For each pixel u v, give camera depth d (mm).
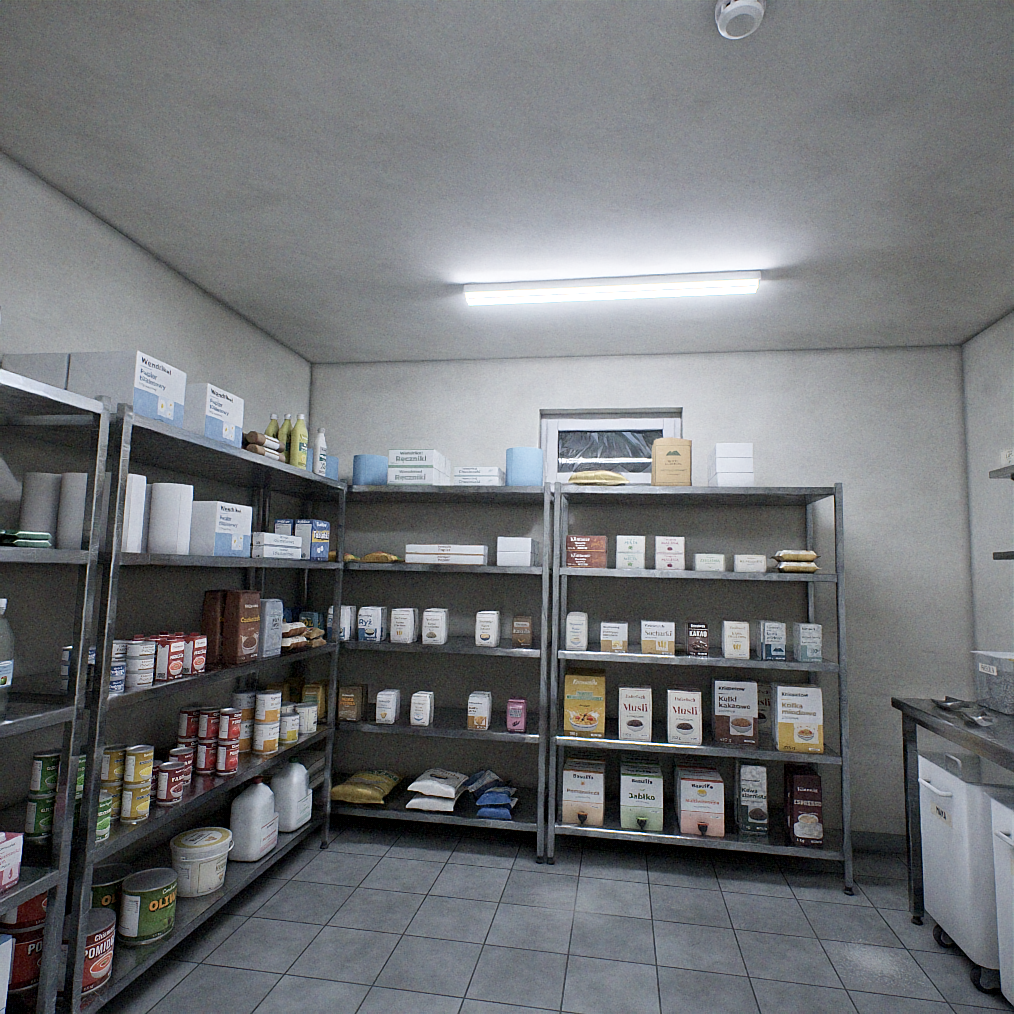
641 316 3127
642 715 3019
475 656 3652
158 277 2674
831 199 2133
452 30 1506
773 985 2151
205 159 2009
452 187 2117
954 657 3267
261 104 1764
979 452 3230
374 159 1984
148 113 1813
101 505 1739
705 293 2718
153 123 1853
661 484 3112
